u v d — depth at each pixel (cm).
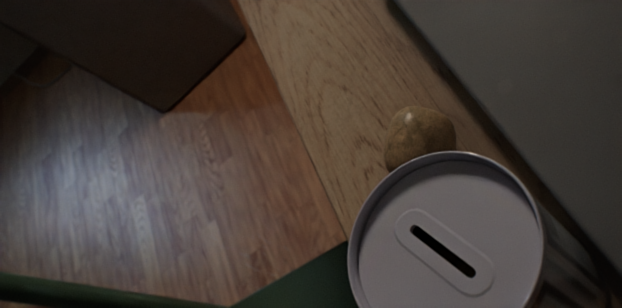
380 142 41.3
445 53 38.0
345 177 42.0
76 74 230.4
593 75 32.0
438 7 39.7
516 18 36.0
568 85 32.6
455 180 25.4
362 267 26.5
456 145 37.8
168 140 181.5
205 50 174.5
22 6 145.9
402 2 41.7
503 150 35.9
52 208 205.3
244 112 166.1
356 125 43.1
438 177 26.0
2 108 257.8
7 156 238.7
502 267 23.0
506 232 23.4
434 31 39.2
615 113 30.6
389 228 26.4
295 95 47.8
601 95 31.3
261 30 53.3
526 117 33.3
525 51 34.8
